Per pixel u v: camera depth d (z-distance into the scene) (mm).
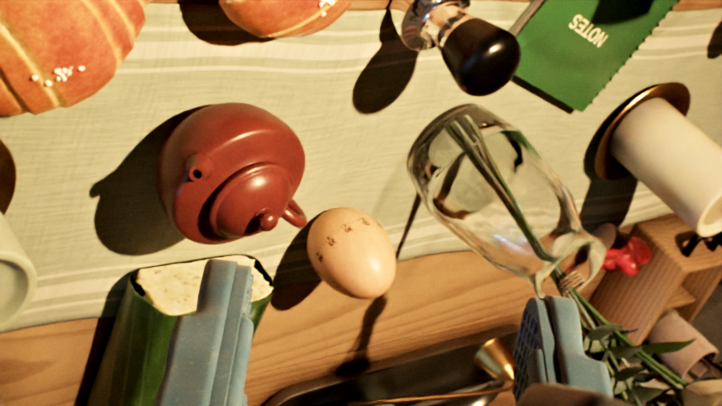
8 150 694
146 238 832
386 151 922
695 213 1032
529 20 896
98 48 629
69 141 732
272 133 741
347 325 1061
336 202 929
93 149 748
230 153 728
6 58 611
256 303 866
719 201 1040
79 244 798
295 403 1092
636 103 1080
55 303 822
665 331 1266
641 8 969
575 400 128
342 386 1120
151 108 753
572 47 950
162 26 713
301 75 810
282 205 755
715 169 1029
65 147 734
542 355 270
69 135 729
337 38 805
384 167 934
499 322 1226
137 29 652
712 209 1043
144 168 785
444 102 922
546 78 959
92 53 628
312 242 910
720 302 1834
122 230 812
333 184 911
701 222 1034
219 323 265
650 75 1068
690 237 1264
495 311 1204
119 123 746
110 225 802
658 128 1063
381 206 967
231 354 258
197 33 732
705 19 1057
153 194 806
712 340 1825
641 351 853
